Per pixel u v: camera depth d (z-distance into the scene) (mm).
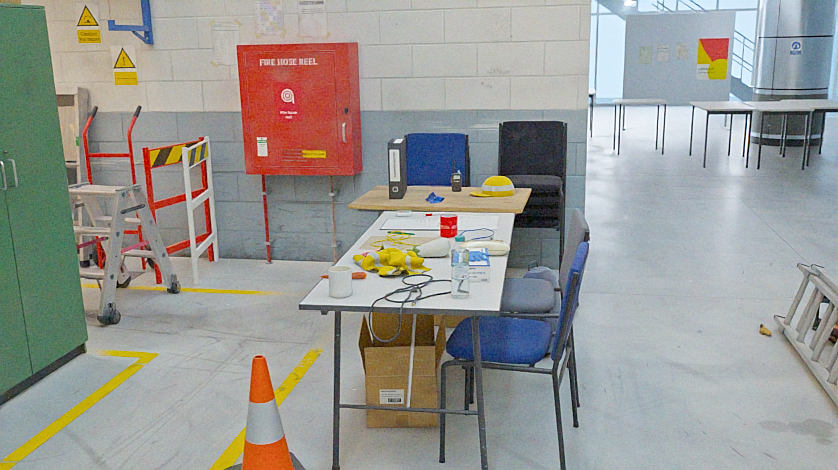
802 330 3933
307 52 5259
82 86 5906
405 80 5421
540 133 5146
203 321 4653
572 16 5107
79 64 5867
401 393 3267
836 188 8210
